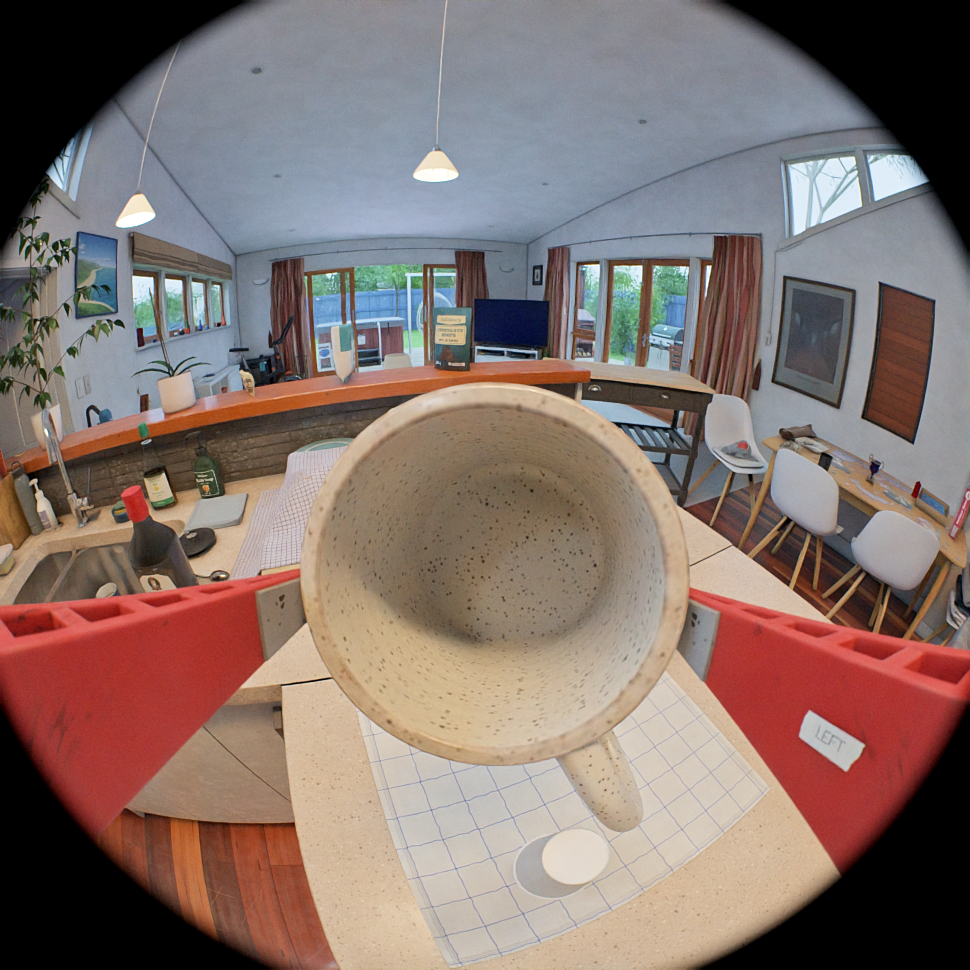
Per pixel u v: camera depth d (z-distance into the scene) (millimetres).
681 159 2755
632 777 99
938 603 926
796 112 1173
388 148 2792
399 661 96
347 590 91
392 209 4483
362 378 971
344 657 78
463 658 122
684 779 280
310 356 5980
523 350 6465
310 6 631
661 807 256
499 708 89
